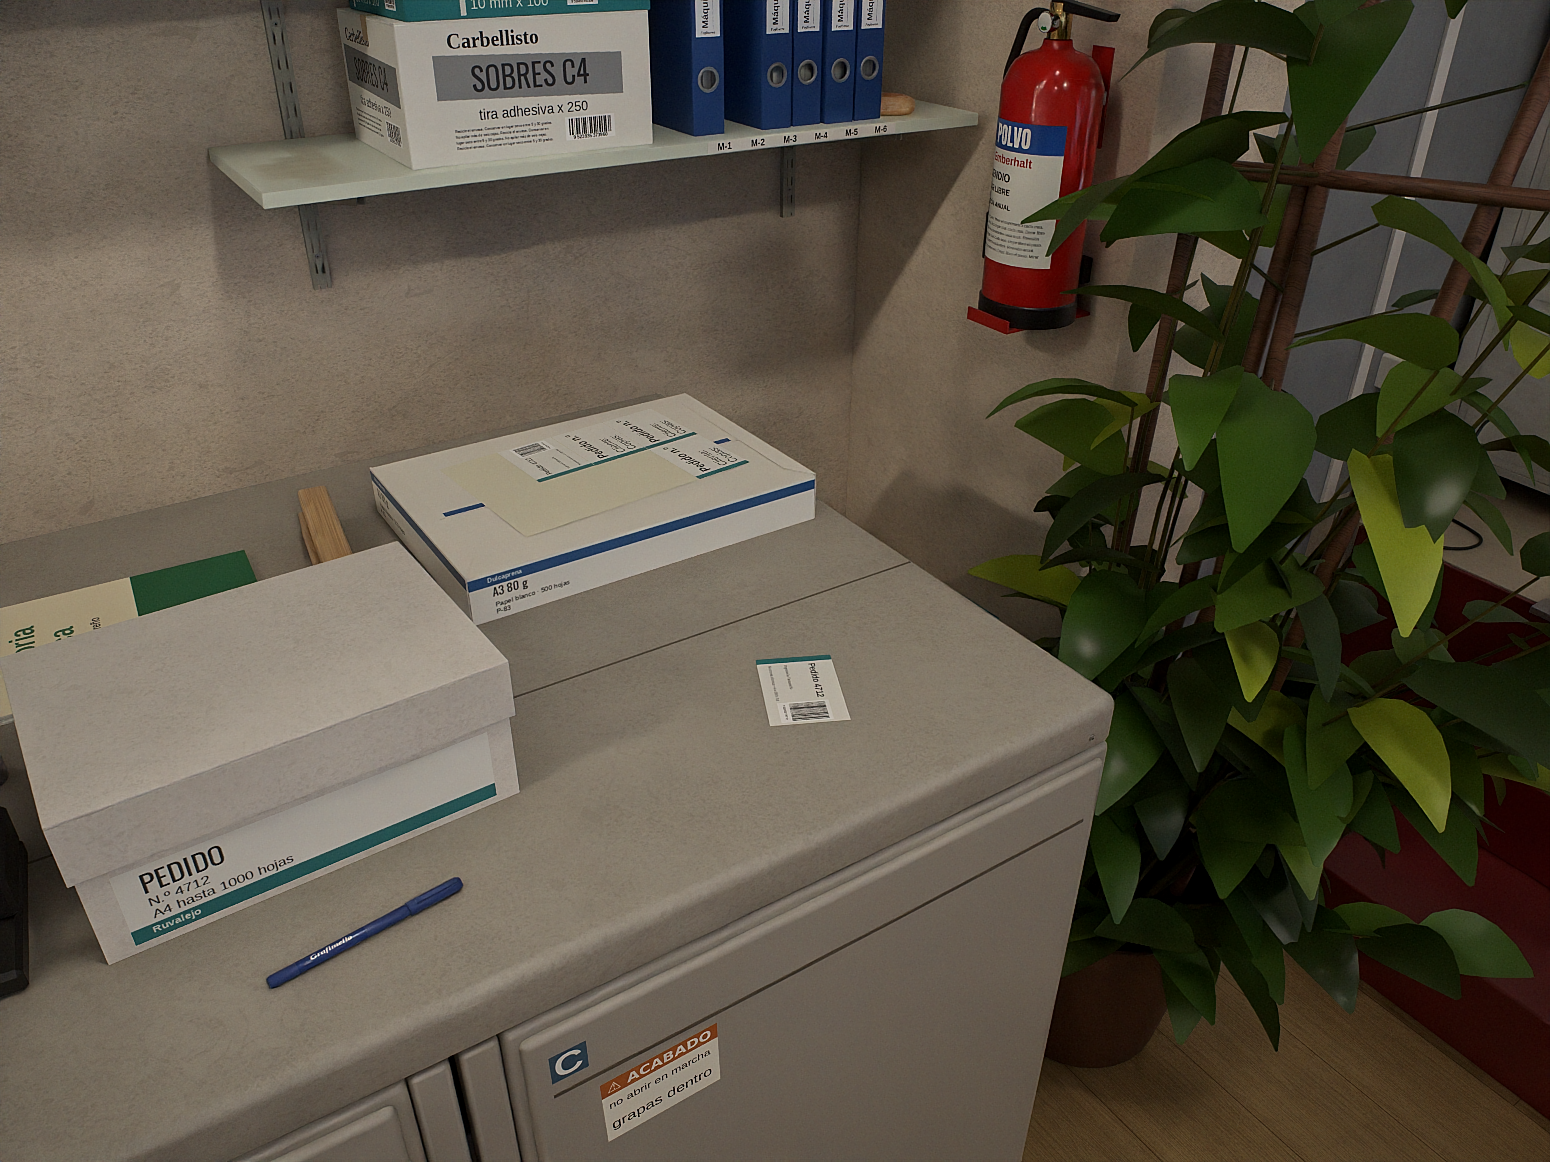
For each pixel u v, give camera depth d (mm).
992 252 1726
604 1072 879
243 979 783
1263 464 1201
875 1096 1138
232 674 863
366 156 1514
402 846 896
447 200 1797
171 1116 693
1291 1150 1819
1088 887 1889
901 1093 1166
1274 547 1191
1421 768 1252
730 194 2069
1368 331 956
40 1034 740
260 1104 713
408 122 1410
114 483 1704
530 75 1465
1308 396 2370
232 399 1747
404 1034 756
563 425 1459
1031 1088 1343
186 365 1689
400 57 1372
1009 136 1630
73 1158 667
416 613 938
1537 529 2499
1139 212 1148
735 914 895
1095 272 1787
